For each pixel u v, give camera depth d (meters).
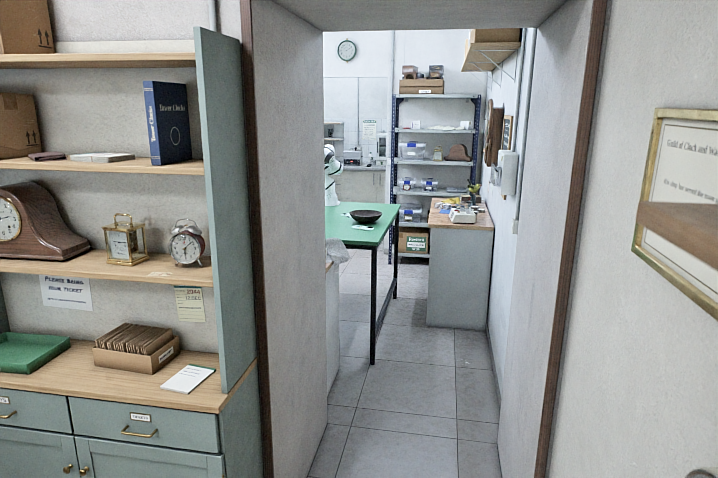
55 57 1.310
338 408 2.917
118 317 1.783
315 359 2.416
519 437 1.971
